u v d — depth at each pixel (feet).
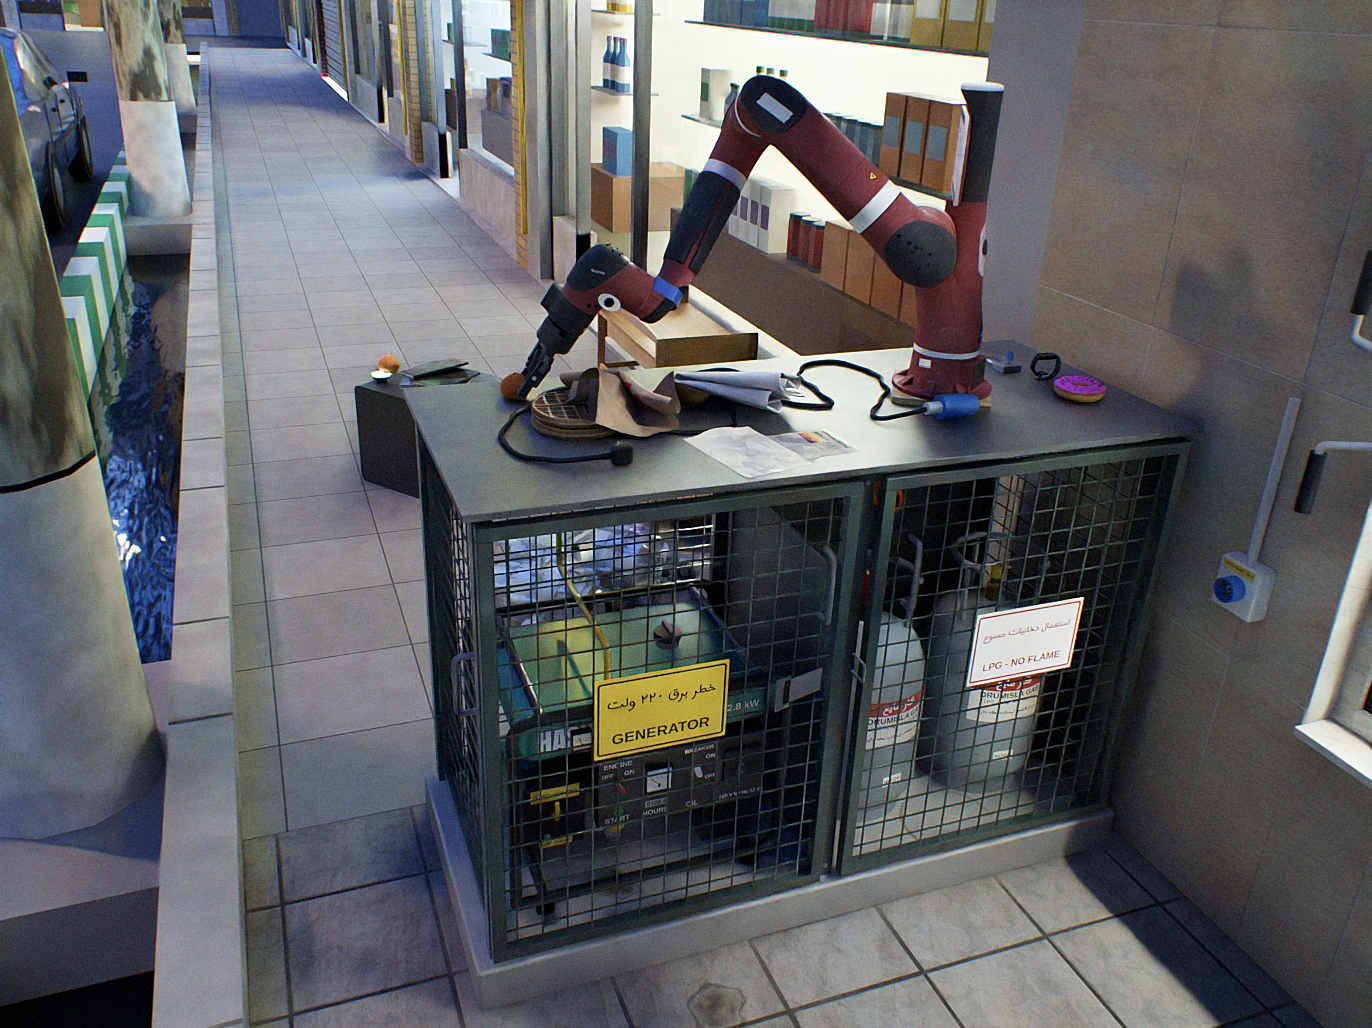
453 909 8.115
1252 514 7.553
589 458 6.533
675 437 7.060
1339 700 7.385
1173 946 8.097
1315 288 6.918
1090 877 8.700
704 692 6.955
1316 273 6.900
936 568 10.020
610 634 8.172
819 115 6.836
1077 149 8.708
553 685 7.555
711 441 7.015
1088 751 8.789
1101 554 8.479
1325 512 7.033
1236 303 7.478
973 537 8.878
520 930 7.571
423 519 8.008
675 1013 7.412
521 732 7.051
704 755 7.760
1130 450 7.427
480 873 7.854
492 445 6.830
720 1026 7.334
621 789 7.525
